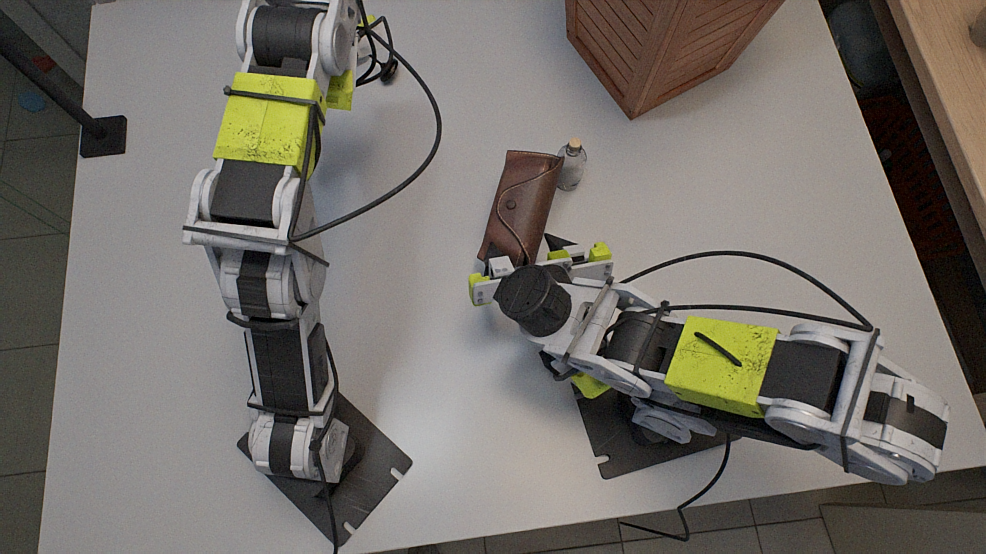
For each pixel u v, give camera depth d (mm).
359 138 898
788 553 1350
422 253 838
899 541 1115
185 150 894
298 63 501
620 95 887
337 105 566
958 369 779
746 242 838
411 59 943
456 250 839
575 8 870
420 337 799
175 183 877
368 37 574
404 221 854
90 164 888
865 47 1274
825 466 742
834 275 822
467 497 734
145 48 954
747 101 912
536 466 745
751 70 930
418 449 753
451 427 761
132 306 817
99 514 732
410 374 783
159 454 754
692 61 830
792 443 482
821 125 897
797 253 832
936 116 853
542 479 740
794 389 455
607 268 694
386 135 899
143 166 886
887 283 817
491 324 804
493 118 907
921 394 450
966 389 771
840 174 871
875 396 454
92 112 917
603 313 557
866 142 887
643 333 550
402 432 760
